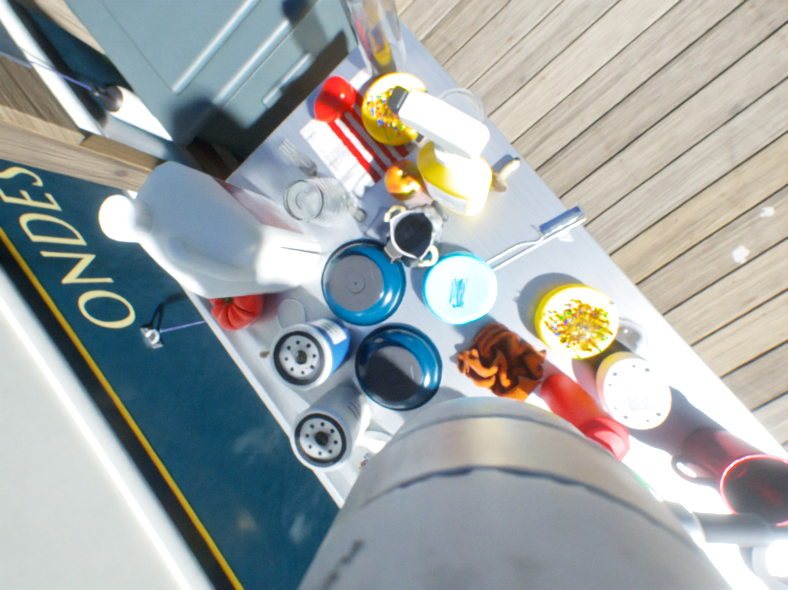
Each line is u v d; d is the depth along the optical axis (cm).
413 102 28.3
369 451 54.4
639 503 5.1
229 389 106.9
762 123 114.2
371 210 55.6
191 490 78.2
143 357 90.5
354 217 56.1
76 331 81.3
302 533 93.9
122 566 61.2
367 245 54.2
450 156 32.5
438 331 54.2
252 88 69.6
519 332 51.5
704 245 119.5
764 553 44.9
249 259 39.7
